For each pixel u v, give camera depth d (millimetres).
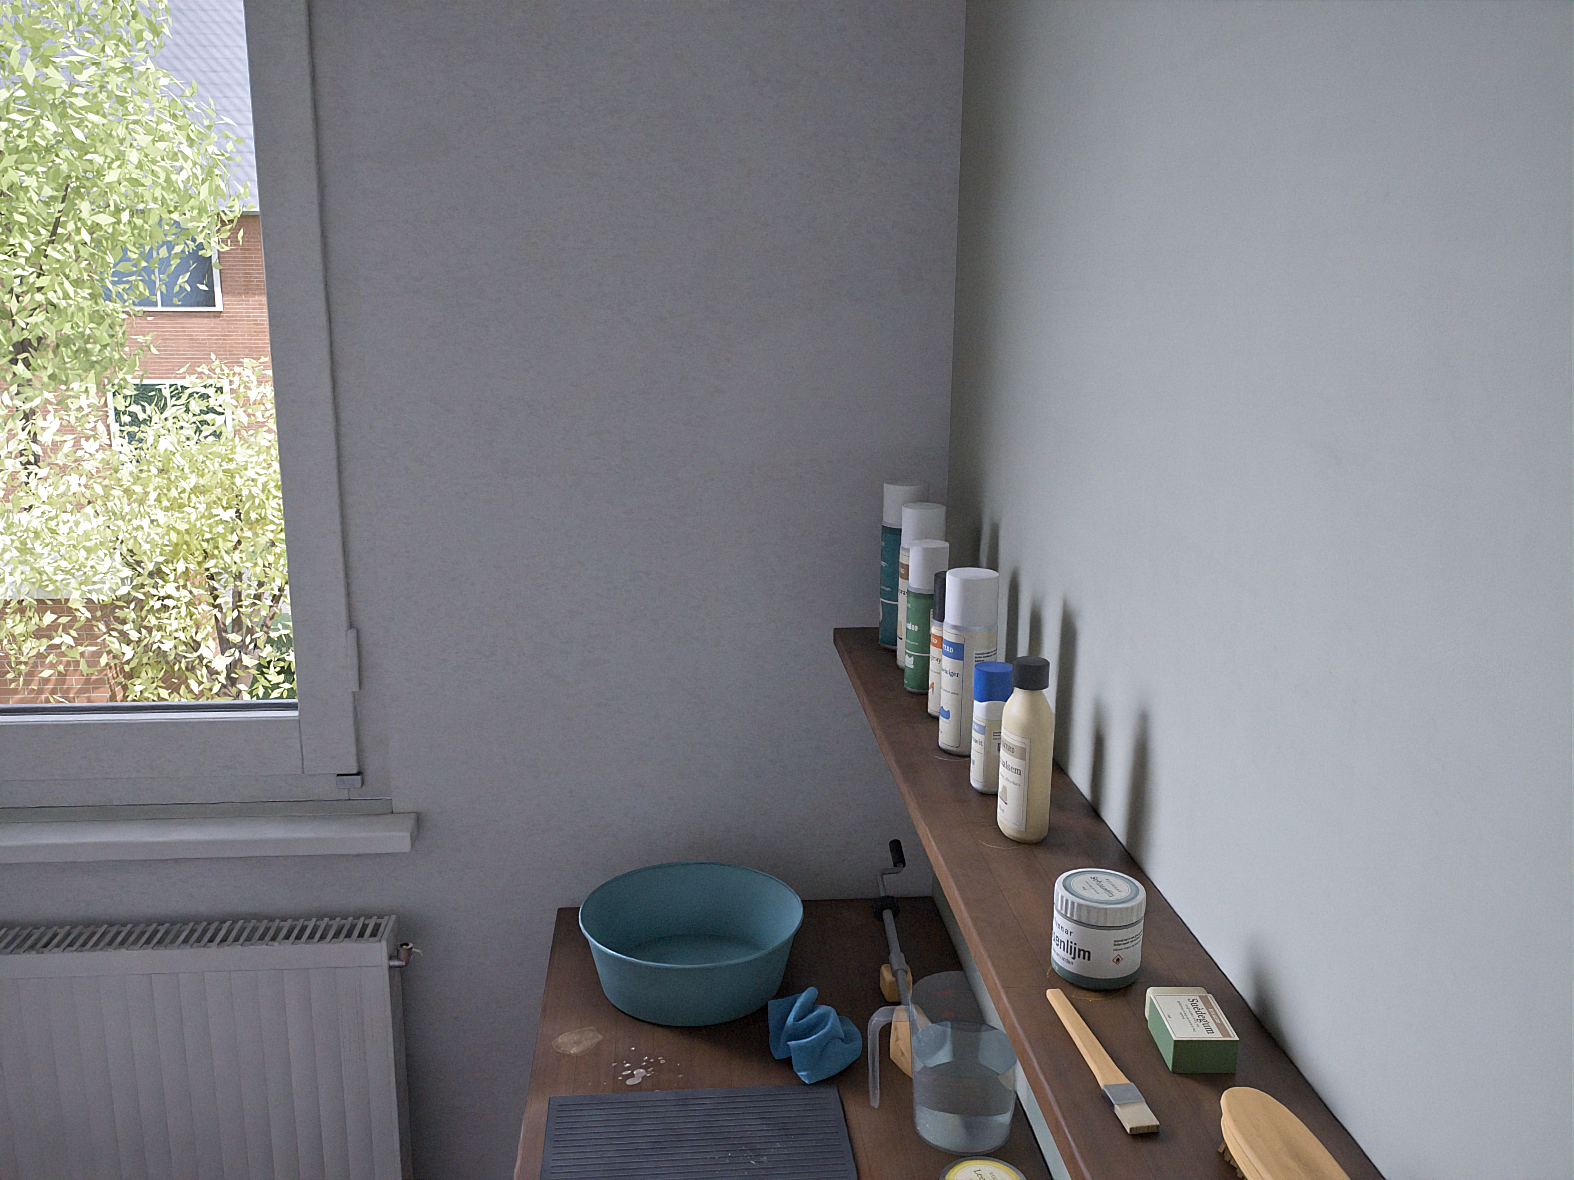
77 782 1841
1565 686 565
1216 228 917
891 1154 1364
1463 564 636
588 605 1799
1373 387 715
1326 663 770
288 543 1772
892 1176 1331
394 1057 1817
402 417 1721
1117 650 1128
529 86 1642
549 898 1892
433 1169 1976
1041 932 967
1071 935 888
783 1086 1468
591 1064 1511
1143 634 1066
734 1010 1589
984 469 1593
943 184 1712
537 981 1920
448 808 1849
